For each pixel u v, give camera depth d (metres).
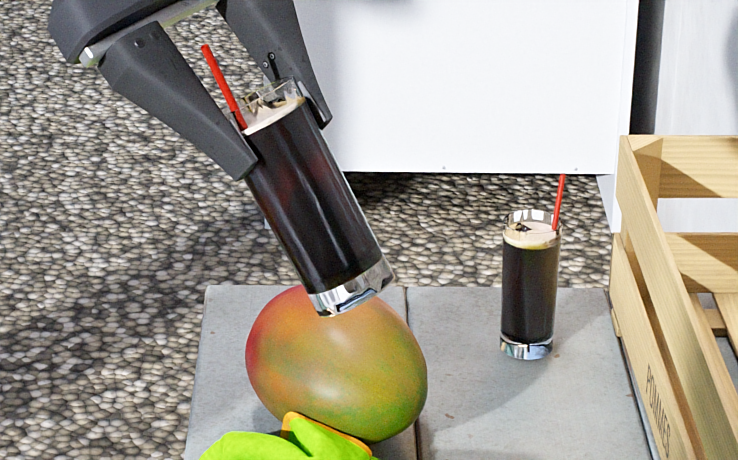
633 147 1.430
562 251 3.294
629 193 1.409
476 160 3.331
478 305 1.512
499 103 3.287
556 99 3.281
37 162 3.631
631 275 1.419
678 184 1.463
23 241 3.330
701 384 1.158
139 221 3.401
